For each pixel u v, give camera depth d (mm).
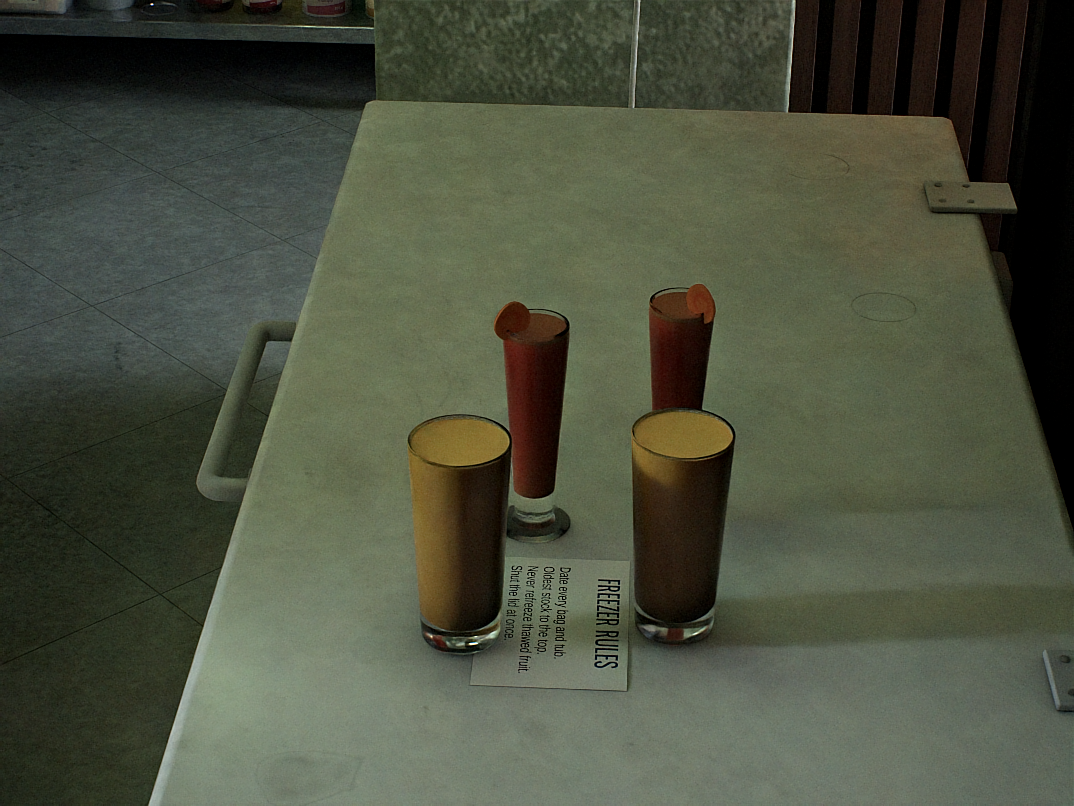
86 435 3415
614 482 1649
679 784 1345
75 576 3080
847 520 1607
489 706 1410
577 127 2244
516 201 2085
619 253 1990
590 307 1897
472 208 2070
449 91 2443
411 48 2421
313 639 1471
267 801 1327
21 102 4590
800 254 1993
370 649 1462
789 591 1527
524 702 1414
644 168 2156
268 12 4522
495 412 1737
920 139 2228
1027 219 2312
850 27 2529
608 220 2051
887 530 1596
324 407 1741
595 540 1580
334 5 4493
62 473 3317
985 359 1824
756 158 2181
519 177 2133
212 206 4155
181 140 4427
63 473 3317
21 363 3613
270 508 1611
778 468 1669
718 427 1429
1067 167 2263
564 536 1584
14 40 4905
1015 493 1642
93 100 4605
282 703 1410
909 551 1573
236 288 3859
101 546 3146
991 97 2562
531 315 1536
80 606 3017
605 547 1572
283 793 1333
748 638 1478
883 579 1541
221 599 1511
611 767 1359
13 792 2676
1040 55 2225
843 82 2561
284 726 1390
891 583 1537
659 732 1389
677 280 1944
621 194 2102
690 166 2162
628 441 1701
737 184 2126
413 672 1441
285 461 1669
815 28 2531
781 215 2065
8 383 3554
